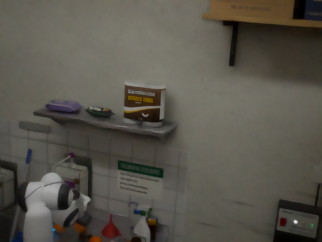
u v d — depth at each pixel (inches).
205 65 87.44
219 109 88.66
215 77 87.34
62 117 90.74
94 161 101.94
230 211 93.29
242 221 92.90
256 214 91.44
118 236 97.23
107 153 100.20
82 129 100.96
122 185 100.67
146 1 88.39
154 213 99.81
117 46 92.94
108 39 93.26
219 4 71.57
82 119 89.27
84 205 82.18
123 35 91.87
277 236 87.41
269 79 83.84
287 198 88.33
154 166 96.87
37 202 62.21
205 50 86.71
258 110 86.01
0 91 106.32
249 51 83.85
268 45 82.39
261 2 69.48
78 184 97.24
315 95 81.69
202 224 96.30
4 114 107.60
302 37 80.01
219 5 71.61
